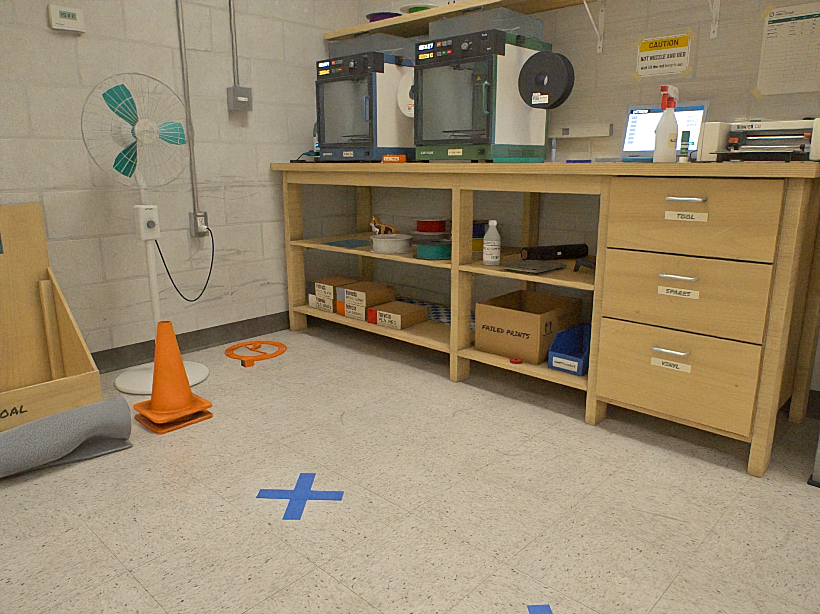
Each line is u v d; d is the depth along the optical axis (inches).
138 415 85.76
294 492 66.50
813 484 67.41
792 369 80.81
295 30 121.74
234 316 121.79
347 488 67.33
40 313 94.81
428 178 96.00
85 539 58.38
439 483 68.32
